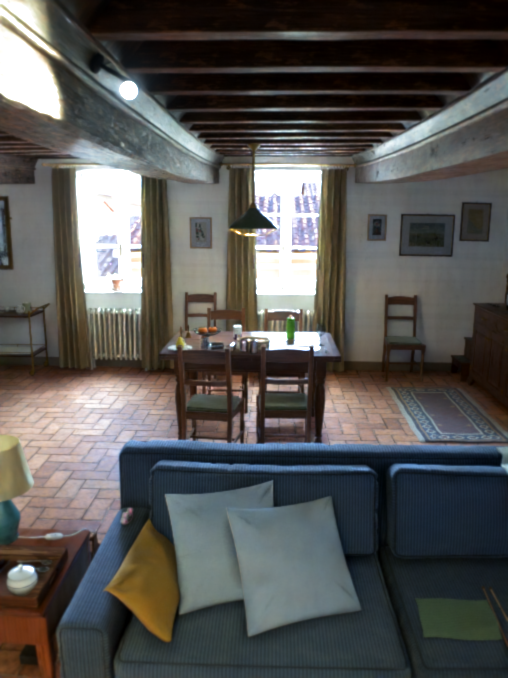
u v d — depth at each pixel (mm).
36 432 4818
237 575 2039
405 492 2290
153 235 6344
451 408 5501
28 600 1805
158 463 2376
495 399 5801
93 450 4464
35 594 1878
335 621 1956
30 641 1844
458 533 2270
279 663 1788
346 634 1896
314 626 1932
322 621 1956
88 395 5833
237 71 2158
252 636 1887
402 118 3328
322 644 1853
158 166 3032
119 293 6740
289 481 2308
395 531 2298
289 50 2088
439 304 6698
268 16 1679
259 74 2489
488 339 5691
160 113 2855
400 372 6800
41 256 6707
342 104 2911
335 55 2086
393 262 6610
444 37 1732
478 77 2357
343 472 2319
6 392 5898
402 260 6603
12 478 2085
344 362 6877
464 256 6573
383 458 2458
